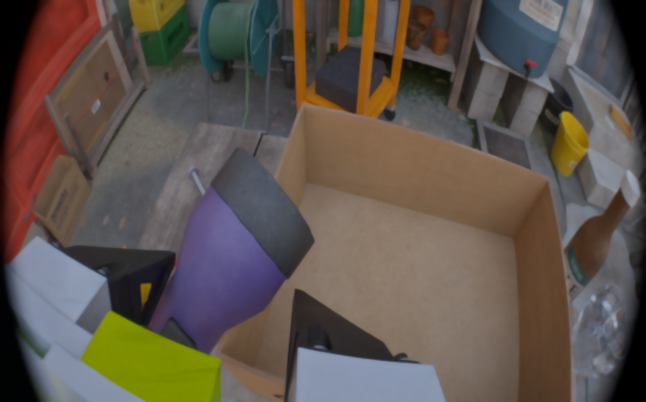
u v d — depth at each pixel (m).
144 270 0.101
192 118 1.778
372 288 0.385
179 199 0.454
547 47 1.256
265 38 1.517
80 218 1.376
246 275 0.119
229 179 0.125
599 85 1.694
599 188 1.386
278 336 0.351
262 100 1.851
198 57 2.156
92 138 1.593
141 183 1.514
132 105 1.888
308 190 0.461
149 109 1.848
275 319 0.362
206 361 0.052
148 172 1.555
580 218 1.433
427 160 0.380
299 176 0.418
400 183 0.419
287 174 0.356
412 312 0.368
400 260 0.405
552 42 1.225
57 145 1.496
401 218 0.439
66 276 0.063
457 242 0.419
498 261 0.401
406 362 0.086
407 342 0.348
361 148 0.399
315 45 2.195
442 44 1.675
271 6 1.504
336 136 0.397
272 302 0.373
